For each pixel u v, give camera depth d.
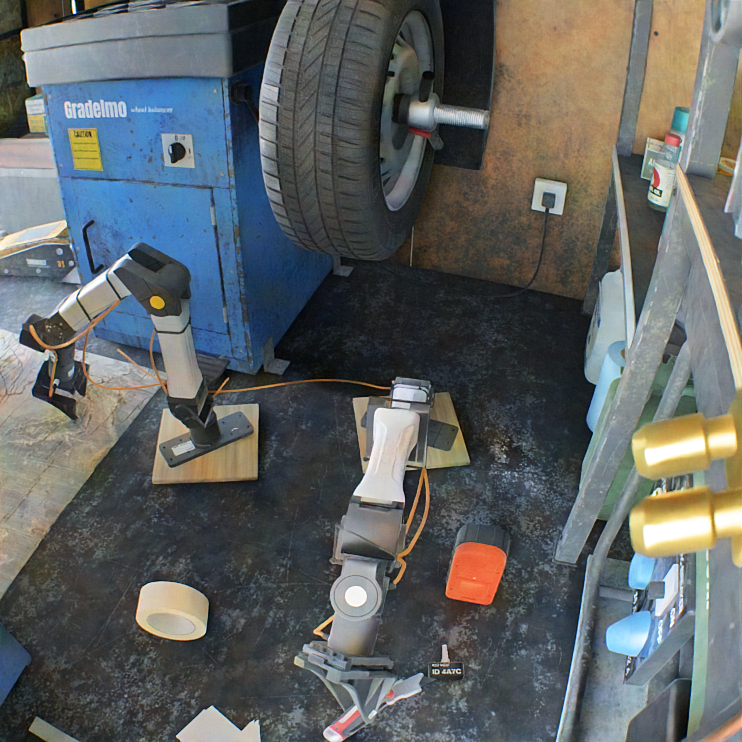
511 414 1.402
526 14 1.323
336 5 0.876
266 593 1.044
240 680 0.910
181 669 0.917
